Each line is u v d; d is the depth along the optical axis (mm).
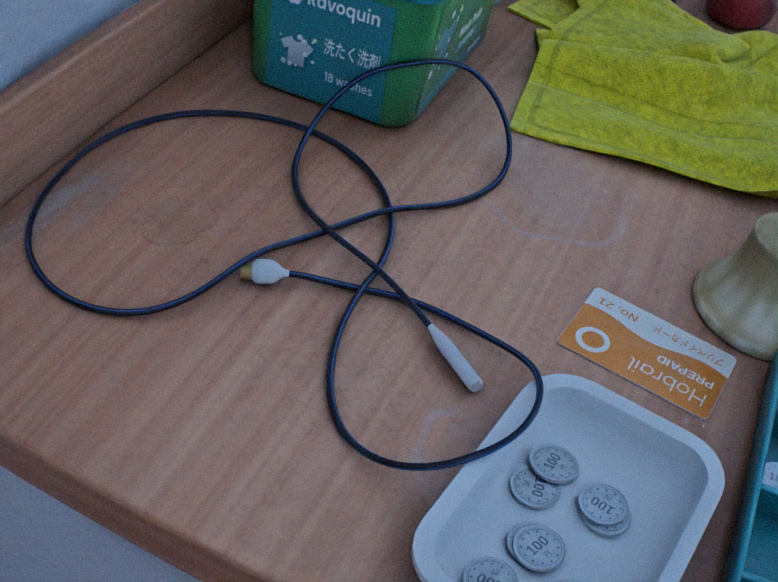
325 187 613
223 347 511
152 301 526
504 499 464
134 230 563
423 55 628
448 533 439
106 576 507
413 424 493
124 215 571
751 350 557
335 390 501
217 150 625
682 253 617
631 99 721
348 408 494
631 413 491
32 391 473
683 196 660
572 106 712
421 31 613
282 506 449
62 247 546
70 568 521
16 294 516
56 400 471
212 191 596
